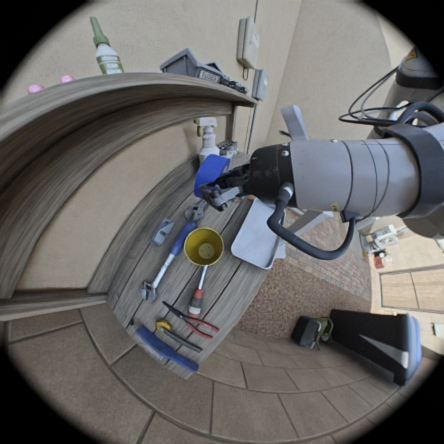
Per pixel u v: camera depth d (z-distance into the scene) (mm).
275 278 988
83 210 94
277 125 1285
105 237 181
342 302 596
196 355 116
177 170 364
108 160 117
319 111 572
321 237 1255
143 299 202
